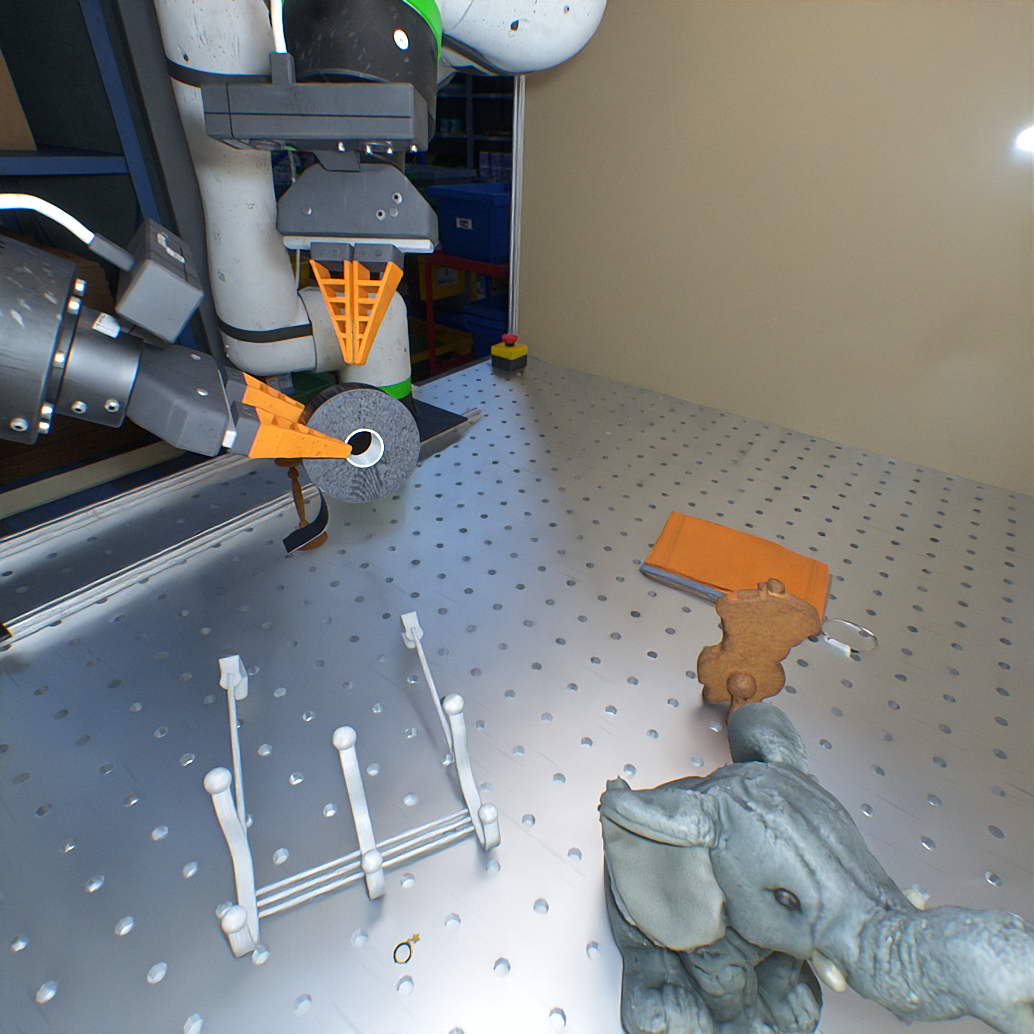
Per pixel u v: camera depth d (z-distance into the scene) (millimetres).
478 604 769
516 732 609
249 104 329
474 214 2646
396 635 716
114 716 605
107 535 859
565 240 1396
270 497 963
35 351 273
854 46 952
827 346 1162
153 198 1289
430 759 579
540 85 1274
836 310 1126
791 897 311
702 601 792
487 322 2851
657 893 371
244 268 842
